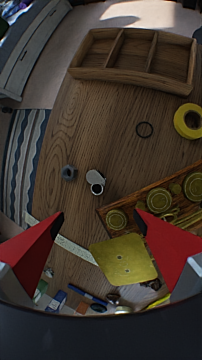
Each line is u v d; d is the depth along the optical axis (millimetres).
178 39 141
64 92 250
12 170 1338
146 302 235
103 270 156
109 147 232
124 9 755
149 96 202
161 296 222
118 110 221
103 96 226
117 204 224
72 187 261
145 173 218
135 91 208
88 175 233
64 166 244
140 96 207
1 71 830
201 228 193
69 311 850
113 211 217
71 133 252
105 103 226
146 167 217
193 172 178
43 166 279
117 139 227
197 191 176
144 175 219
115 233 230
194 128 170
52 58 1081
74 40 984
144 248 137
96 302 280
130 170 225
